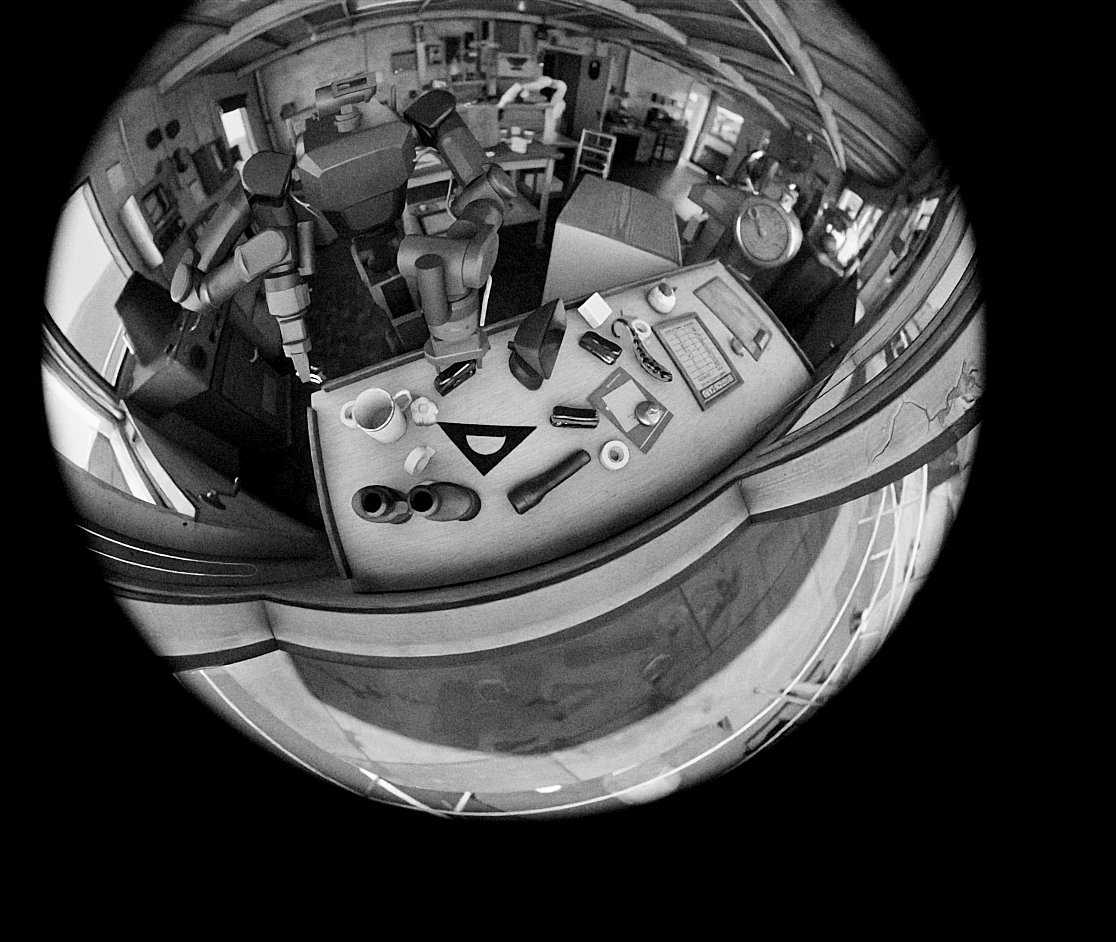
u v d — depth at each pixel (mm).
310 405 1395
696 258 1676
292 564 425
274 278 341
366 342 1682
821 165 2244
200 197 915
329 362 1577
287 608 167
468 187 511
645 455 492
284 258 340
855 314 660
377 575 336
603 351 593
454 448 490
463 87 2780
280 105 1733
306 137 363
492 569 368
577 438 512
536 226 2528
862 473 101
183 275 241
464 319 405
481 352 500
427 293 325
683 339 662
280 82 1464
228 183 1281
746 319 731
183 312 556
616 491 452
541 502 441
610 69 2536
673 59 2260
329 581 391
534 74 2818
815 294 1333
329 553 668
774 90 1280
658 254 1100
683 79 3332
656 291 696
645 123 3812
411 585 336
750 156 1368
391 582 333
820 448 170
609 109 3549
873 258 818
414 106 444
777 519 219
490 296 1954
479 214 426
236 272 307
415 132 483
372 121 403
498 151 1573
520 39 2351
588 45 2600
